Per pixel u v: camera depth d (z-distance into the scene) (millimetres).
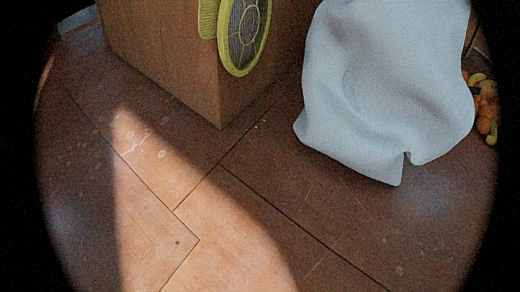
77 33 816
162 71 583
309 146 525
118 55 722
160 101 596
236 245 382
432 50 329
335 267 376
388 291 355
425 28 320
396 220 449
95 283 302
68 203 375
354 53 436
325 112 465
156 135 517
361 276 369
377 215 452
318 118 473
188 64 493
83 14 925
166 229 382
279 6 547
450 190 518
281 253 382
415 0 312
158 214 397
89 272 310
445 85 337
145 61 616
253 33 455
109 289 302
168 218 395
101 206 386
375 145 418
